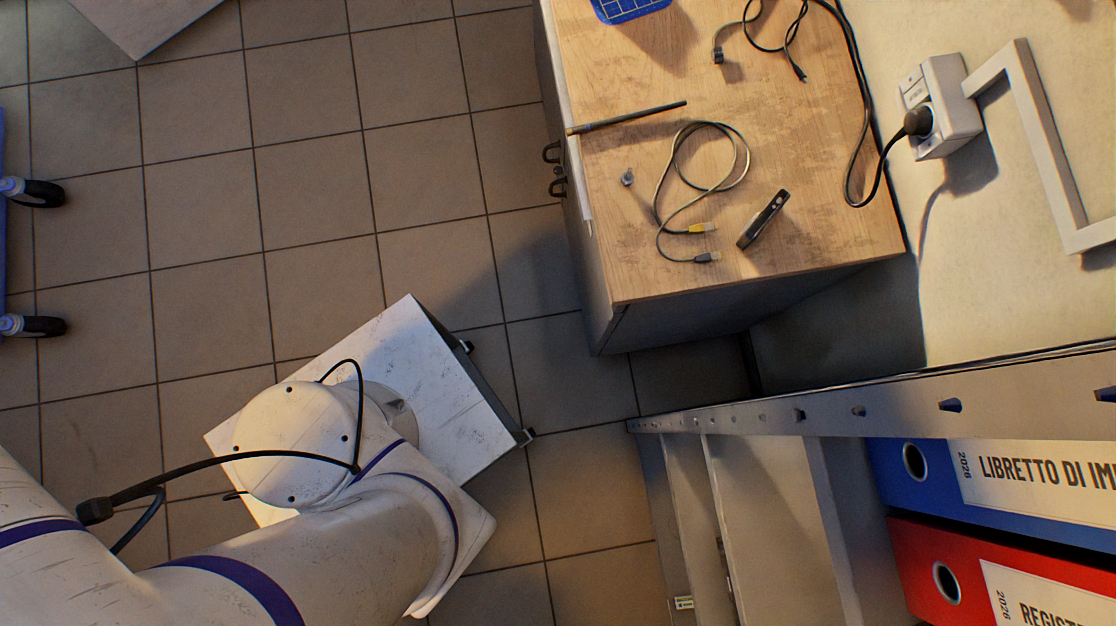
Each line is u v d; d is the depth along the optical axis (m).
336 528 0.478
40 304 1.798
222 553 0.356
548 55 1.432
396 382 1.069
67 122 1.896
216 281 1.816
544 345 1.795
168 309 1.800
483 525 0.808
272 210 1.855
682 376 1.784
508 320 1.806
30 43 1.941
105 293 1.806
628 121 0.970
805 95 0.981
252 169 1.877
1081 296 0.667
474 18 1.972
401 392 1.066
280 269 1.824
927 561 0.453
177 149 1.885
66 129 1.892
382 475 0.720
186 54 1.940
